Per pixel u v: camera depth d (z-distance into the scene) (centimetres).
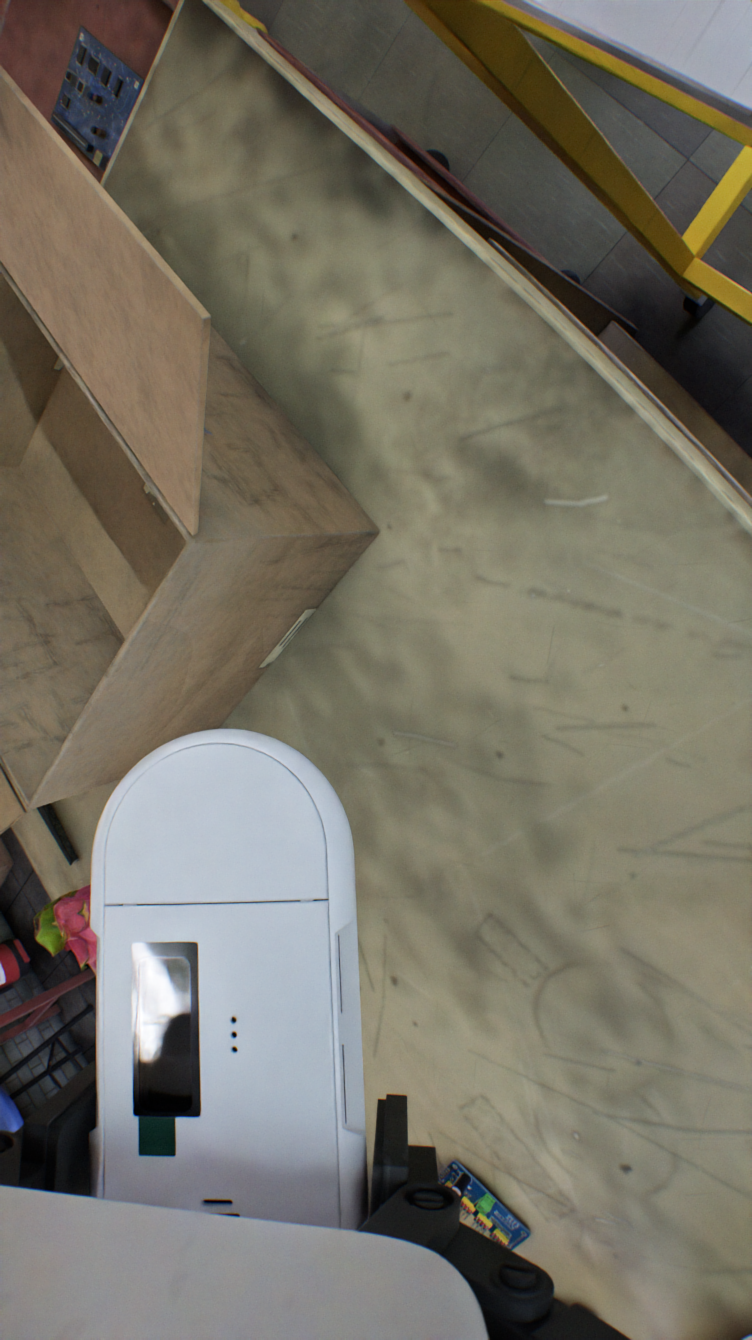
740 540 30.0
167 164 43.9
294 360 41.2
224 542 31.1
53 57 69.6
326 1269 9.8
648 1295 38.8
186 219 43.8
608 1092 38.1
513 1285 11.5
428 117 126.7
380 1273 9.9
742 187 85.3
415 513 38.6
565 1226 41.2
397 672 41.0
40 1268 9.1
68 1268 9.2
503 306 33.8
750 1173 34.2
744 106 26.3
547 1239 42.1
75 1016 246.4
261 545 33.2
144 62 62.9
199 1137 15.4
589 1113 39.0
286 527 34.4
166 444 27.1
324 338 39.8
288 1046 15.8
